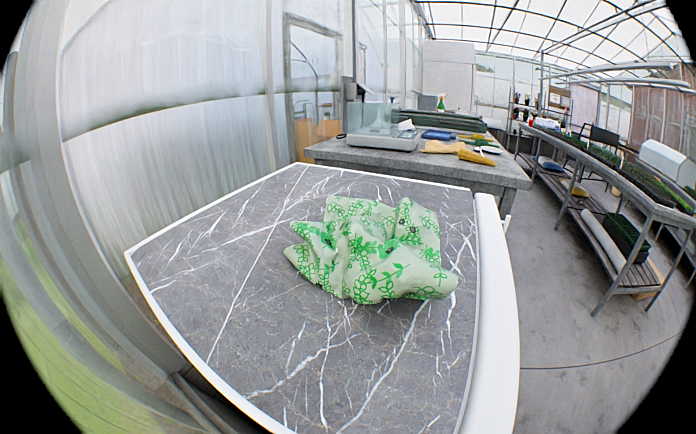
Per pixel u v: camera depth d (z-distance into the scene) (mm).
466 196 445
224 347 153
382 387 129
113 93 826
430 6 3025
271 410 104
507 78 6288
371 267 203
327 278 228
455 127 1072
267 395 117
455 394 111
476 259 265
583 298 789
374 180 537
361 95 931
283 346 165
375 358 156
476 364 141
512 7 1526
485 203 422
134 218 1133
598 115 2929
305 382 133
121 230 1027
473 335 163
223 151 1858
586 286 861
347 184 517
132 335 253
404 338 173
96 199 830
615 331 421
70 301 329
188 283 221
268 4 484
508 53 3712
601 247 857
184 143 1476
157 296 189
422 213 316
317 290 233
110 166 920
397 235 292
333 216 362
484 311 194
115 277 256
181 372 345
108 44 647
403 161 595
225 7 1404
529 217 1807
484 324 178
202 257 271
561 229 1534
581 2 1197
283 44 2220
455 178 568
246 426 340
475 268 250
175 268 241
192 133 1527
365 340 174
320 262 233
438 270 177
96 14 432
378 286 184
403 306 209
